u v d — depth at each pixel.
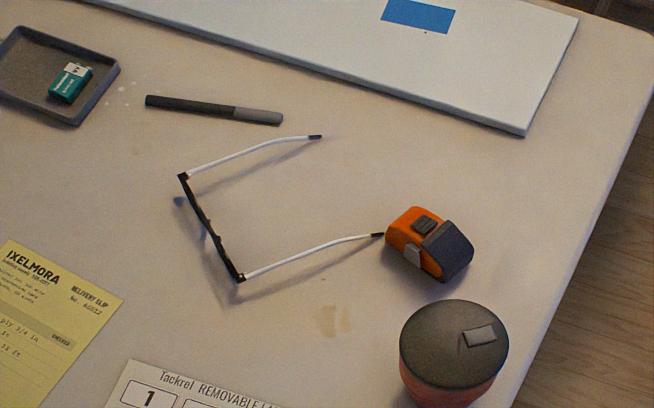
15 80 1.215
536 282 1.104
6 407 1.067
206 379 1.074
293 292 1.108
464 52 1.192
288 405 1.061
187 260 1.125
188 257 1.127
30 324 1.101
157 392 1.066
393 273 1.113
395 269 1.114
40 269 1.125
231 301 1.106
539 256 1.115
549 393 1.816
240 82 1.207
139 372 1.075
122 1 1.234
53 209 1.153
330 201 1.147
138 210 1.149
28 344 1.093
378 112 1.187
